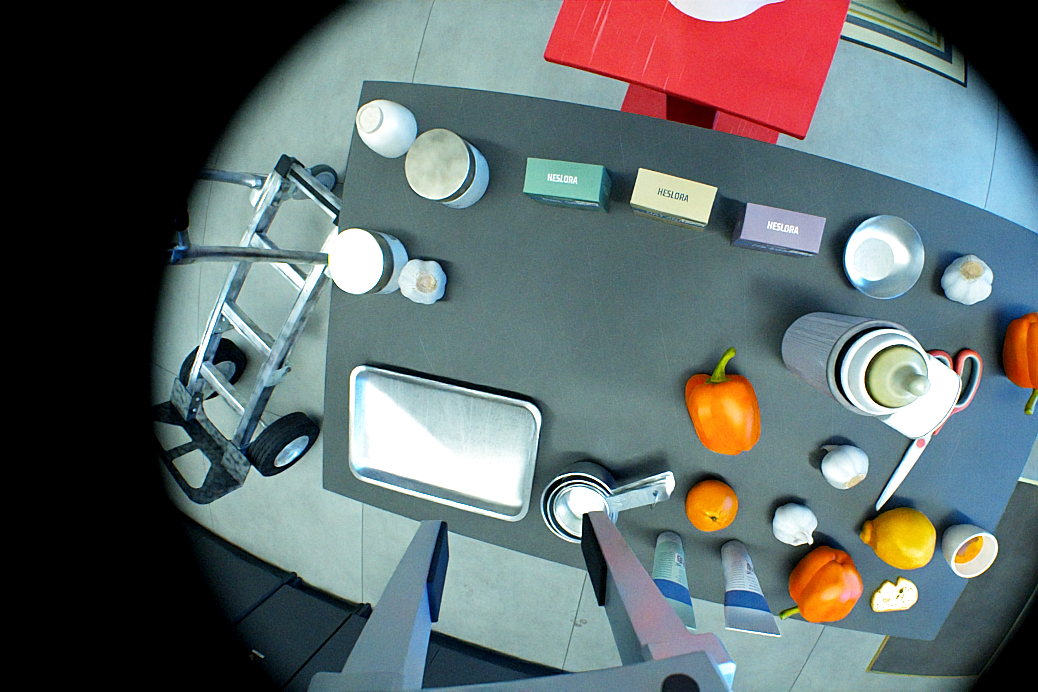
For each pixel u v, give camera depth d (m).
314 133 1.229
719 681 0.062
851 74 1.042
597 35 0.461
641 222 0.434
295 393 1.435
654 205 0.375
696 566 0.511
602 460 0.495
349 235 0.417
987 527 0.462
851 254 0.413
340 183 1.256
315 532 1.561
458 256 0.462
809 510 0.453
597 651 1.525
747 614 0.392
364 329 0.493
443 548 0.127
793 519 0.446
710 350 0.454
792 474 0.474
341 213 0.466
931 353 0.421
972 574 0.429
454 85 1.159
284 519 1.570
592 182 0.376
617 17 0.454
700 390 0.409
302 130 1.230
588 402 0.482
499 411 0.491
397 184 0.452
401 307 0.482
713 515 0.439
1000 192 1.055
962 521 0.464
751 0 0.417
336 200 1.010
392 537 1.516
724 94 0.462
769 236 0.370
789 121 0.461
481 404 0.492
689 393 0.433
